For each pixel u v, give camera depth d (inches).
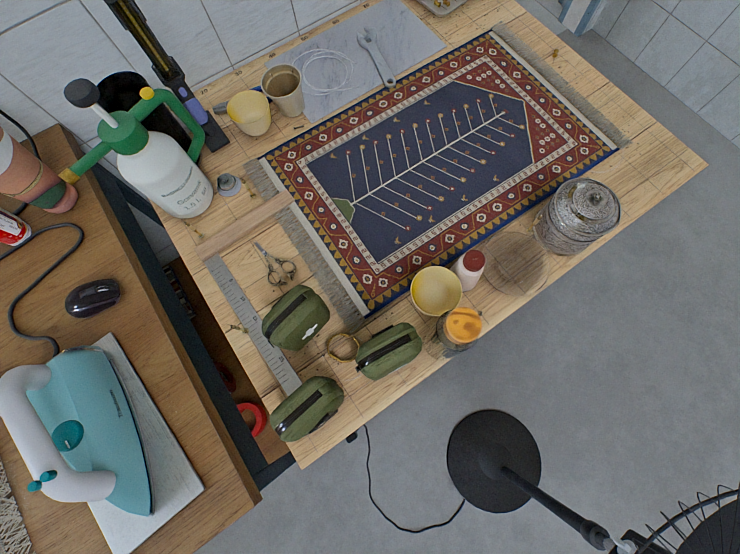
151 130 26.76
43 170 24.85
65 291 25.83
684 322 55.77
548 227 27.37
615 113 33.05
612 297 57.27
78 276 26.15
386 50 35.95
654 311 56.41
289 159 31.98
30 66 26.49
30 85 27.40
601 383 53.36
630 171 31.15
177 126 28.93
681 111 67.78
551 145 31.72
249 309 28.18
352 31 36.86
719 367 53.61
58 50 26.72
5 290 25.97
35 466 16.89
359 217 30.05
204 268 29.58
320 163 31.76
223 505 21.42
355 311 28.02
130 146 23.11
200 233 29.79
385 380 26.40
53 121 30.26
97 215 27.65
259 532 48.72
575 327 55.98
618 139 31.84
